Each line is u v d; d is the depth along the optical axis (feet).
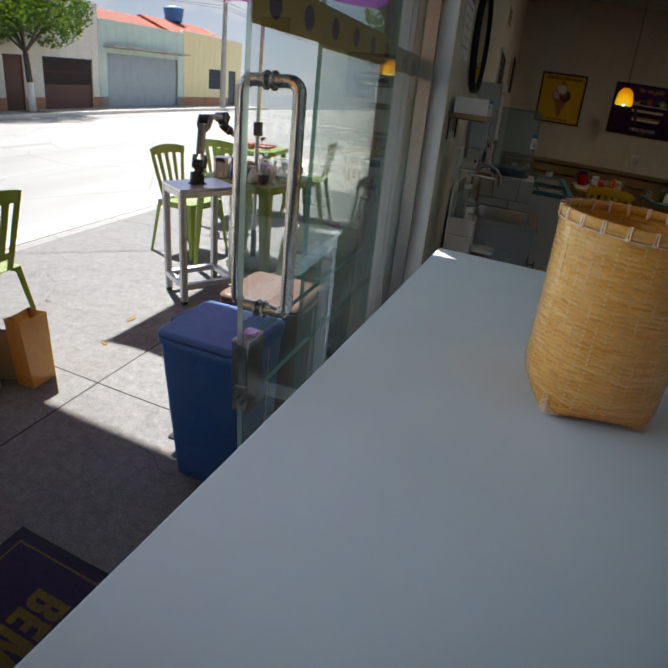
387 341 3.264
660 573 1.702
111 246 13.785
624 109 17.649
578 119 18.370
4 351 7.316
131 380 7.864
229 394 5.231
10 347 7.143
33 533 4.983
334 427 2.392
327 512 1.896
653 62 16.712
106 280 11.508
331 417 2.463
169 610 1.451
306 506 1.915
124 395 7.476
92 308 10.090
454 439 2.381
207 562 1.631
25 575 4.510
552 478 2.165
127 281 11.559
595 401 2.450
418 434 2.396
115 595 1.472
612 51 17.082
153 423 6.949
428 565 1.700
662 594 1.618
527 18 17.709
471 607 1.553
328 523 1.845
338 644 1.408
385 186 6.214
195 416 5.576
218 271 11.534
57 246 13.450
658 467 2.275
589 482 2.153
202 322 5.510
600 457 2.323
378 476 2.106
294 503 1.923
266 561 1.661
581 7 16.907
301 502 1.932
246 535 1.756
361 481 2.070
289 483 2.022
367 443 2.303
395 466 2.173
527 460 2.271
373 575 1.647
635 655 1.408
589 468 2.243
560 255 2.475
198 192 9.809
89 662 1.271
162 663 1.299
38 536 4.959
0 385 7.253
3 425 6.500
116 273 11.960
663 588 1.641
